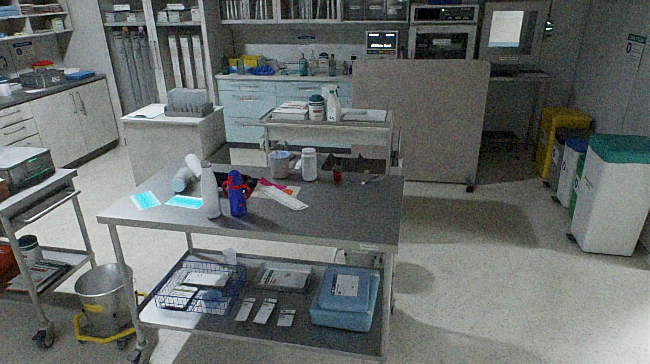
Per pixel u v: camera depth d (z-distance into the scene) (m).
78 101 4.631
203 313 2.150
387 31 4.488
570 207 3.532
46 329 2.324
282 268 2.465
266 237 1.712
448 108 3.862
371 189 2.038
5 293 2.356
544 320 2.468
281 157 2.220
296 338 1.984
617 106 3.571
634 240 2.939
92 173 4.590
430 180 4.179
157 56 4.779
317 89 4.631
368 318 1.976
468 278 2.831
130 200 1.986
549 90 4.701
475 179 4.244
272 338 1.987
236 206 1.798
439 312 2.546
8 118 3.842
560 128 3.895
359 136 2.952
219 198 1.805
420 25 4.096
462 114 3.861
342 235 1.670
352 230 1.702
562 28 4.431
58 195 2.367
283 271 2.433
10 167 2.165
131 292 2.057
